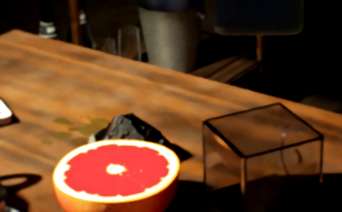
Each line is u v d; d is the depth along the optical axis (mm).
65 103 984
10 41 1171
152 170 752
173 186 741
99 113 957
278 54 3050
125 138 832
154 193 717
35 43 1160
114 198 713
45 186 818
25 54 1125
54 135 912
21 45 1156
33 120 947
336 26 3284
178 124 926
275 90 2777
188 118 938
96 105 976
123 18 3449
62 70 1072
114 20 3432
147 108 964
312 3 3535
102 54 1114
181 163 849
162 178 739
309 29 3264
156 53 2418
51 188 814
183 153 867
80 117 950
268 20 225
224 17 226
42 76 1057
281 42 3152
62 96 1002
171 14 2336
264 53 3062
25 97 1003
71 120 944
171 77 1039
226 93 992
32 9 3601
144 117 944
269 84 2821
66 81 1040
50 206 785
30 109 973
